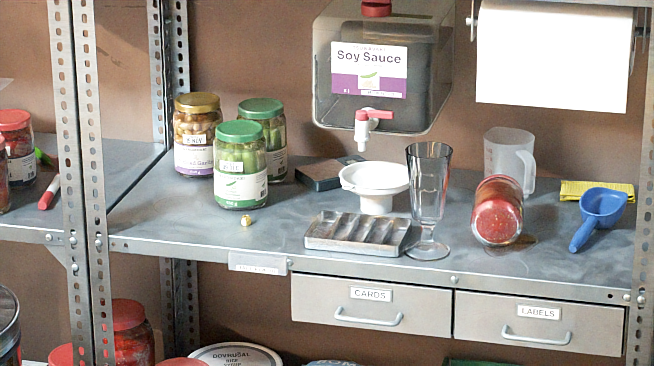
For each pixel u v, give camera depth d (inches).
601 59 93.52
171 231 106.04
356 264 101.72
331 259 102.04
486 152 116.13
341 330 124.57
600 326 99.00
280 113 112.20
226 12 117.16
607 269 100.32
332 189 112.68
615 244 103.82
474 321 101.03
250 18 116.86
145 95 121.30
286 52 117.14
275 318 125.65
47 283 129.75
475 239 104.64
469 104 115.10
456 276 100.28
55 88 102.33
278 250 103.18
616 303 98.25
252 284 125.04
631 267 100.58
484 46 95.00
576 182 112.42
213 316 126.99
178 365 114.02
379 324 101.08
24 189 112.92
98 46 120.76
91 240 105.84
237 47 117.96
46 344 131.98
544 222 107.16
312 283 102.92
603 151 113.90
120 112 122.36
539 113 114.04
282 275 124.08
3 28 122.20
